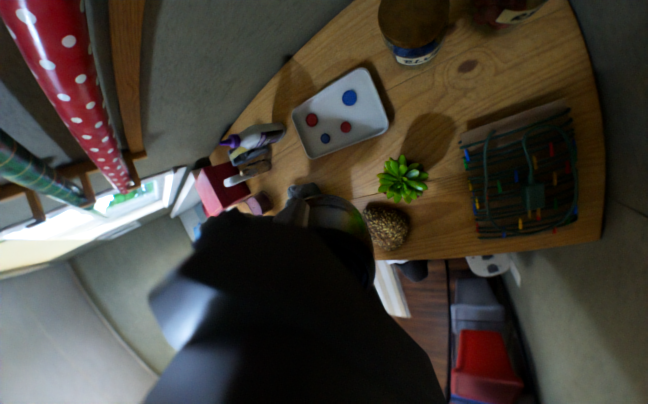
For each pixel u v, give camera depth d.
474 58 0.169
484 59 0.162
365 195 0.361
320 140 0.370
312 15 0.240
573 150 0.117
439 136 0.239
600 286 0.115
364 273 0.088
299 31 0.271
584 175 0.123
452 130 0.225
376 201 0.351
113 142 0.185
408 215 0.319
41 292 0.586
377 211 0.334
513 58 0.140
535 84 0.134
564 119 0.117
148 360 1.260
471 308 0.650
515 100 0.157
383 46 0.232
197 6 0.146
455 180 0.247
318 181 0.422
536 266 0.329
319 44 0.288
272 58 0.322
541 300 0.294
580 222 0.136
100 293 1.174
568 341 0.165
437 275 1.050
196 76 0.266
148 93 0.233
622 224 0.086
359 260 0.086
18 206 0.191
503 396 0.331
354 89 0.286
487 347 0.462
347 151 0.348
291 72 0.347
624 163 0.079
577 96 0.106
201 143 0.578
